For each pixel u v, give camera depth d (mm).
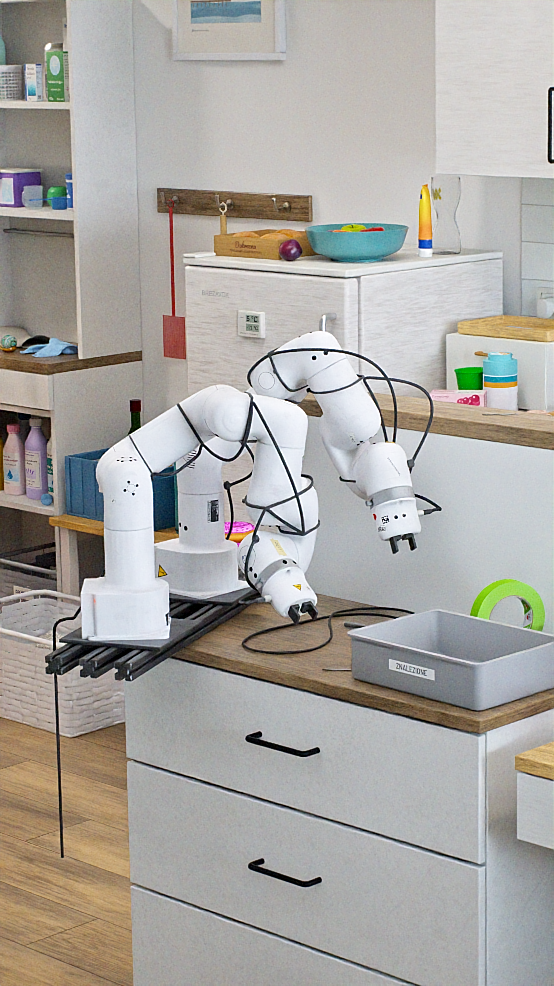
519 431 3821
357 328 5420
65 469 6623
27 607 6606
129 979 4521
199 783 3890
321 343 3898
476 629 3704
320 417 4138
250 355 5631
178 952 3992
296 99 6246
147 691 3945
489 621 3684
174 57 6517
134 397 6830
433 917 3555
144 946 4054
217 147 6484
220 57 6390
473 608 3735
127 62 6650
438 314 5618
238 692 3786
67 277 7004
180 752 3909
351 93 6105
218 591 4050
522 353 5451
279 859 3778
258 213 6388
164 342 6758
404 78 5970
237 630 3953
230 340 5672
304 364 3906
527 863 3556
